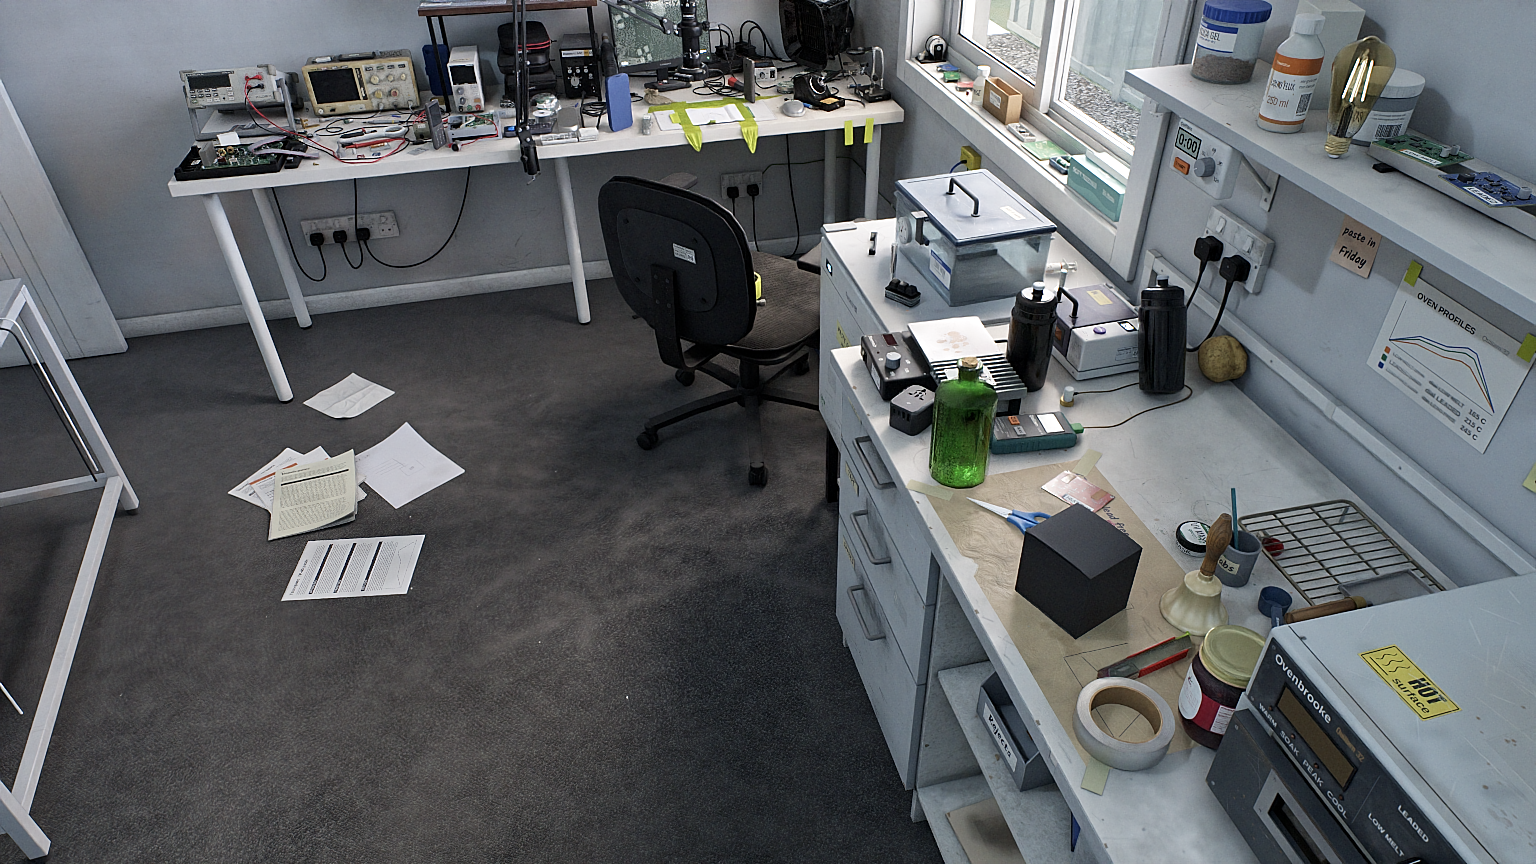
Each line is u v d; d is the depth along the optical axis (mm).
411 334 3370
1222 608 1235
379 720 2096
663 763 2000
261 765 2012
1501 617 910
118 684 2185
